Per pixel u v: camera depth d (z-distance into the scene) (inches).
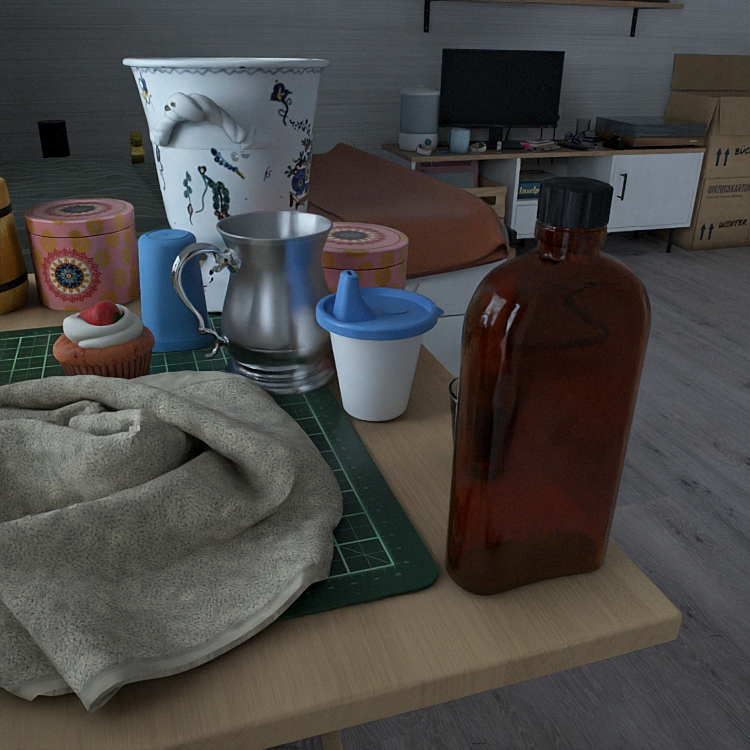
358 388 21.52
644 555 62.29
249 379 21.47
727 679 50.35
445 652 14.08
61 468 16.42
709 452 77.59
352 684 13.35
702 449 78.13
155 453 15.97
